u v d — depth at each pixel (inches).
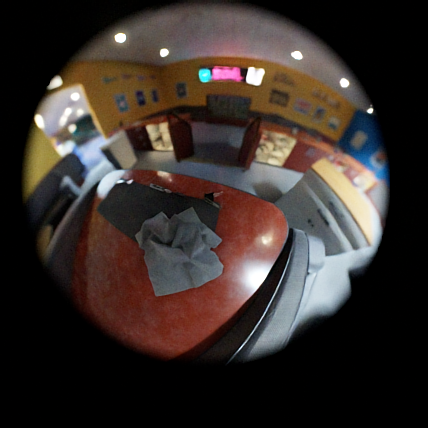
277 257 7.71
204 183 15.58
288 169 62.53
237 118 152.72
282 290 4.17
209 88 131.24
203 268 7.05
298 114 113.64
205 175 59.35
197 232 8.86
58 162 29.17
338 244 9.93
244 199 13.39
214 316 4.26
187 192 14.47
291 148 49.92
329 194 14.26
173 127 53.65
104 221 10.44
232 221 11.34
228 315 4.23
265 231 10.07
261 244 9.08
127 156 62.68
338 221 11.27
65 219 6.54
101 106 55.34
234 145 111.20
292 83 79.11
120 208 12.17
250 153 48.91
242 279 6.78
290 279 4.69
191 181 15.93
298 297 3.06
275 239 9.19
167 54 65.83
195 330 3.11
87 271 4.72
